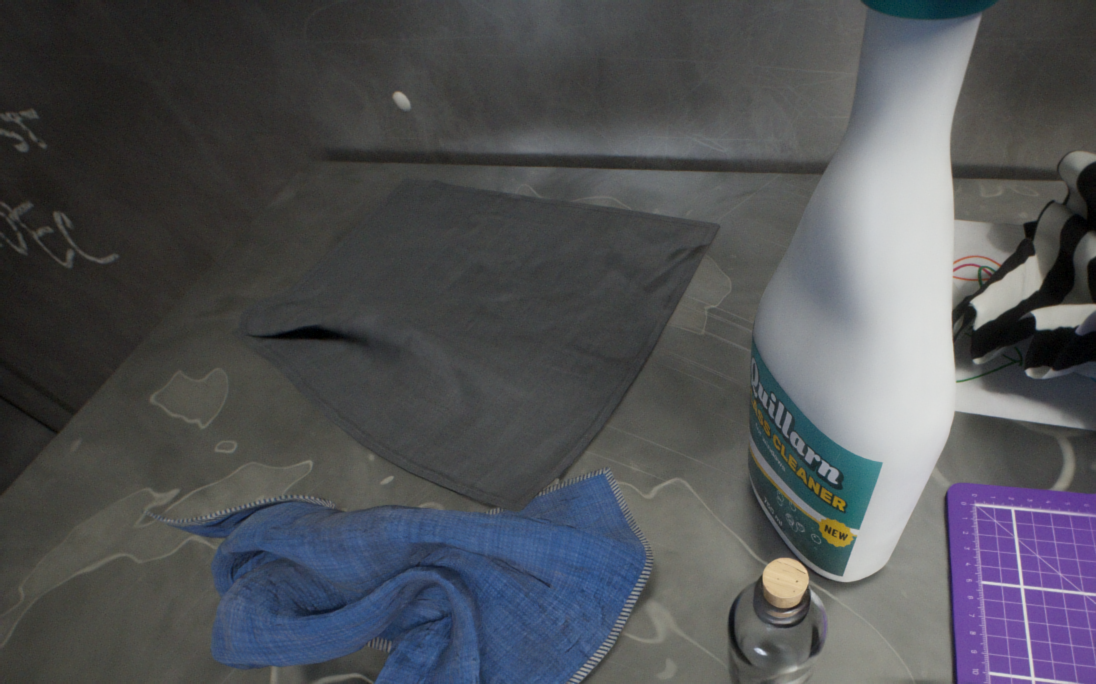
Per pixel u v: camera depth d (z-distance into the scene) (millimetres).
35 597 312
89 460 360
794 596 175
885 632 276
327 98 495
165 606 305
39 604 310
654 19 414
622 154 498
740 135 471
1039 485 313
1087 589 278
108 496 345
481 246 448
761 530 308
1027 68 406
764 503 299
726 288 410
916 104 136
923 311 170
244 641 231
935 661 268
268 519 242
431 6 427
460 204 479
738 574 296
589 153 501
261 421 369
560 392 364
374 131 513
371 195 497
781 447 245
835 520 241
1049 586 280
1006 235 421
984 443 329
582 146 497
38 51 498
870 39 132
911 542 300
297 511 252
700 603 289
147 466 355
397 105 489
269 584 242
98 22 471
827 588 289
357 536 237
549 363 379
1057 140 440
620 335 389
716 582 294
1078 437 327
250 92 500
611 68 444
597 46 433
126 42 481
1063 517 298
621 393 362
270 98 502
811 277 185
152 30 470
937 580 288
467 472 337
